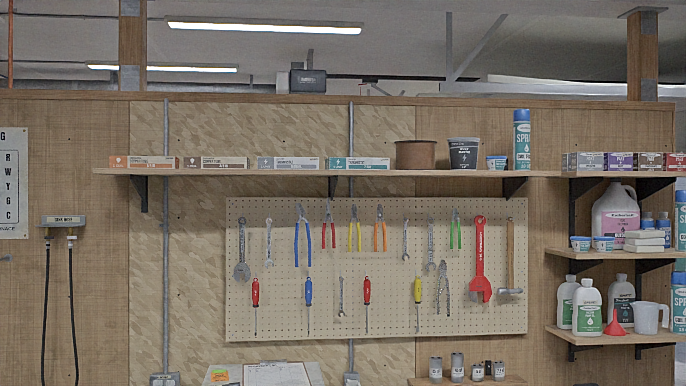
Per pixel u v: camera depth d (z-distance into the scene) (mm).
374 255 2427
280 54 4634
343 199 2412
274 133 2406
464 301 2474
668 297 2605
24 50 4501
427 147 2241
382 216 2389
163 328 2343
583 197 2559
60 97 2305
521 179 2333
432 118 2482
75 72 5329
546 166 2539
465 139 2264
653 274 2596
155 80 5711
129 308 2341
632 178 2585
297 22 3701
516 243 2497
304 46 4380
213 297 2378
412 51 4530
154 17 3655
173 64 4909
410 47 4406
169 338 2358
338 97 2430
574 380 2554
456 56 4693
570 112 2552
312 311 2398
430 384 2373
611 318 2474
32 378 2299
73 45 4350
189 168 2131
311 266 2398
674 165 2365
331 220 2366
